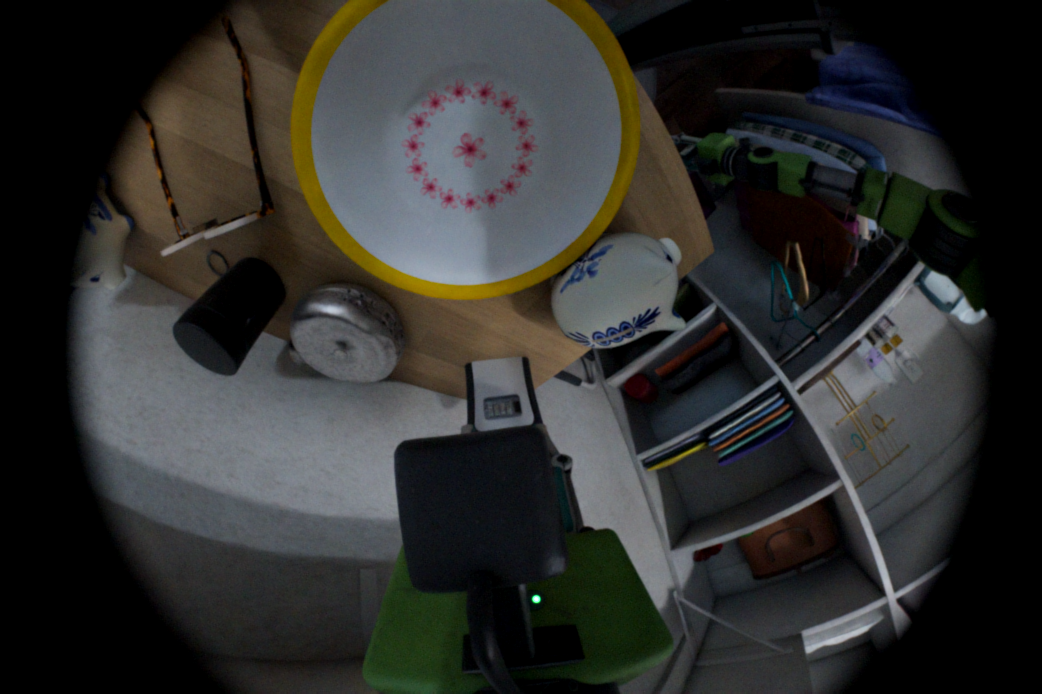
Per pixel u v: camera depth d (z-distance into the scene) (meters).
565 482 0.140
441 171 0.136
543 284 0.241
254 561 0.078
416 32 0.053
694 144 0.335
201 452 0.087
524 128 0.124
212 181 0.067
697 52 0.192
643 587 0.055
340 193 0.104
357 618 0.107
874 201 0.094
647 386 0.820
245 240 0.116
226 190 0.079
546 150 0.138
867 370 0.366
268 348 0.191
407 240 0.151
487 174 0.145
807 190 0.186
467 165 0.137
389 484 0.224
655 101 0.646
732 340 0.602
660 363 0.863
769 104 0.398
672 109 0.669
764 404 0.463
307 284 0.172
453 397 0.378
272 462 0.142
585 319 0.172
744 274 0.854
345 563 0.137
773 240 0.638
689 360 0.690
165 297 0.087
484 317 0.260
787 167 0.189
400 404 0.300
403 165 0.125
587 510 0.420
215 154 0.056
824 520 0.281
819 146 0.287
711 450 0.759
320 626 0.080
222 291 0.096
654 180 0.168
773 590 0.320
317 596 0.098
